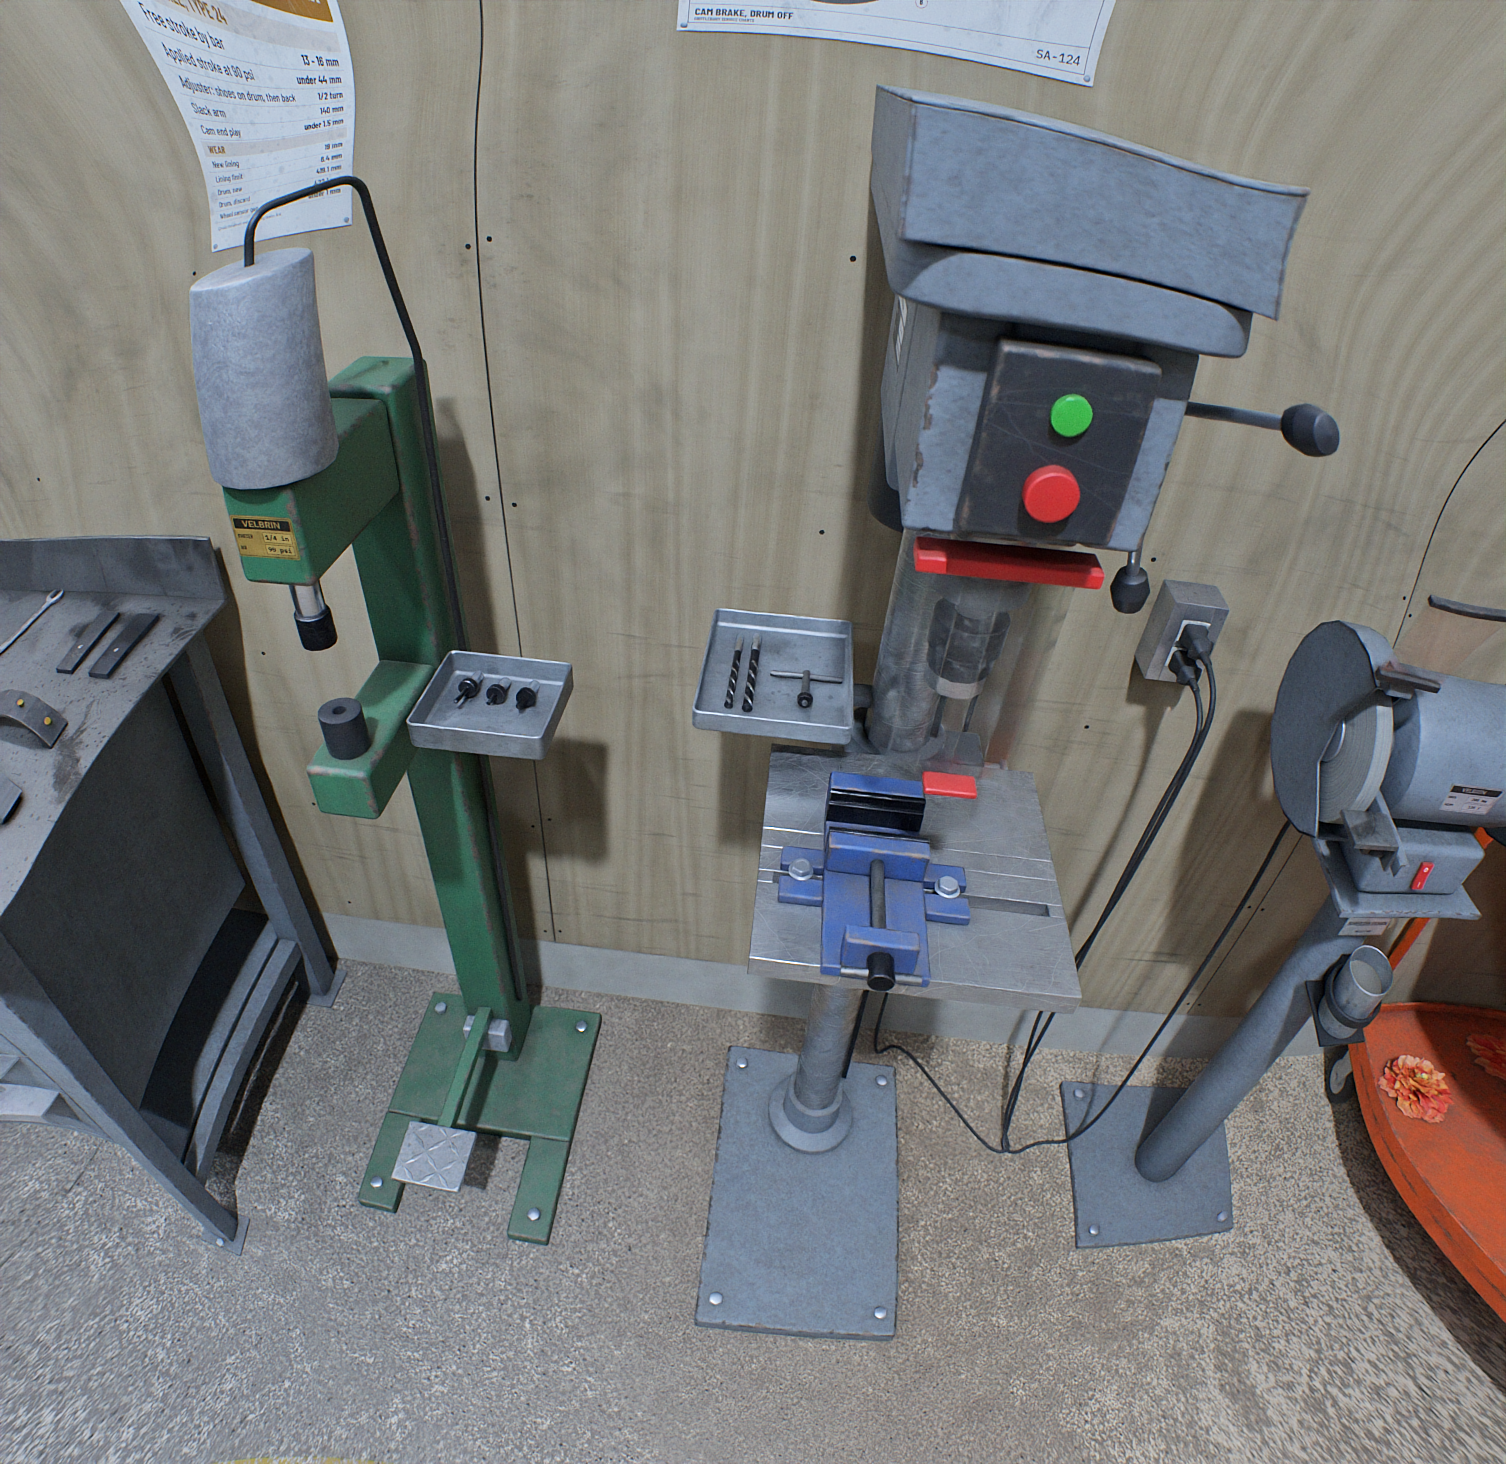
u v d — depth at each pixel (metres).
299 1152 1.505
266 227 0.908
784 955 0.752
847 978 0.752
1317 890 1.406
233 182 0.863
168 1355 1.185
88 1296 1.241
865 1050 1.742
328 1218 1.413
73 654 1.111
